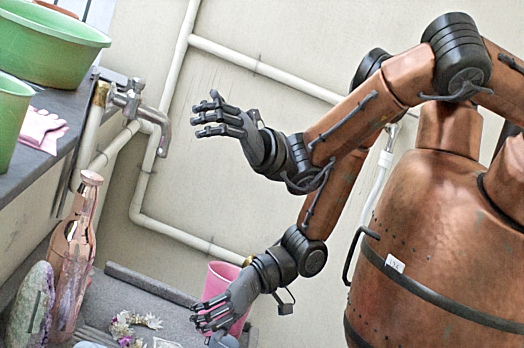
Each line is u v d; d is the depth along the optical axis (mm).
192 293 2854
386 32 2717
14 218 1615
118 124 2616
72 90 2319
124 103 1927
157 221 2805
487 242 1767
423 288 1800
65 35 2173
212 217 2817
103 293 2001
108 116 2287
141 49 2753
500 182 1769
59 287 1658
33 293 1539
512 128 1911
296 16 2721
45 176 1784
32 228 1808
